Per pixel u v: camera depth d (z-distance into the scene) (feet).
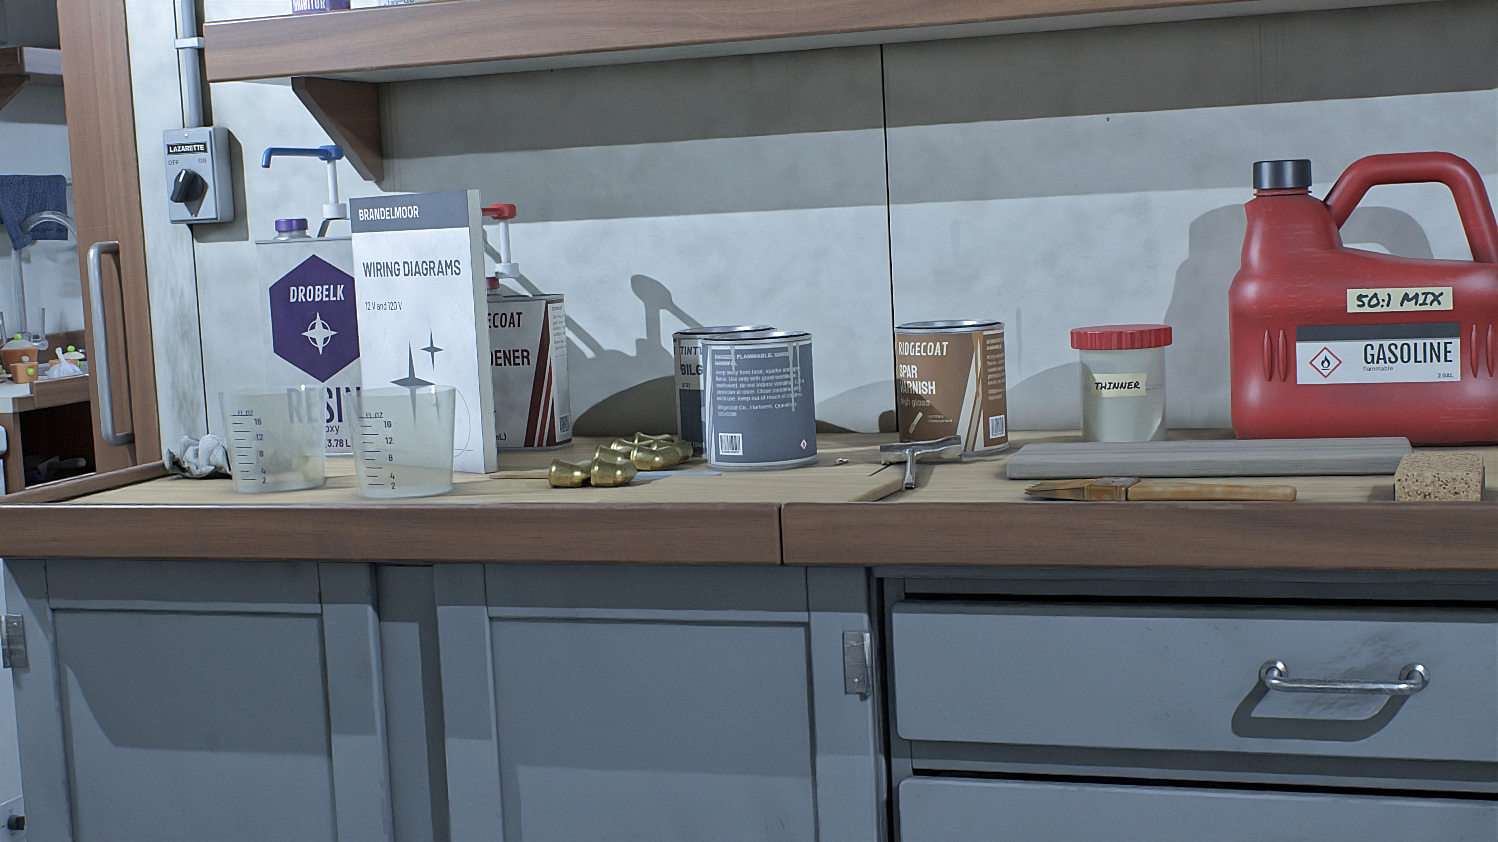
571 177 7.361
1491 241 6.001
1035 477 5.684
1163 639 4.977
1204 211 6.655
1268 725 4.917
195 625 5.901
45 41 15.802
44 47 14.869
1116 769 5.111
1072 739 5.080
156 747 5.995
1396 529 4.631
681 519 5.195
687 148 7.205
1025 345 6.898
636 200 7.290
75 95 8.159
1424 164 6.033
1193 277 6.691
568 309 7.425
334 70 6.837
